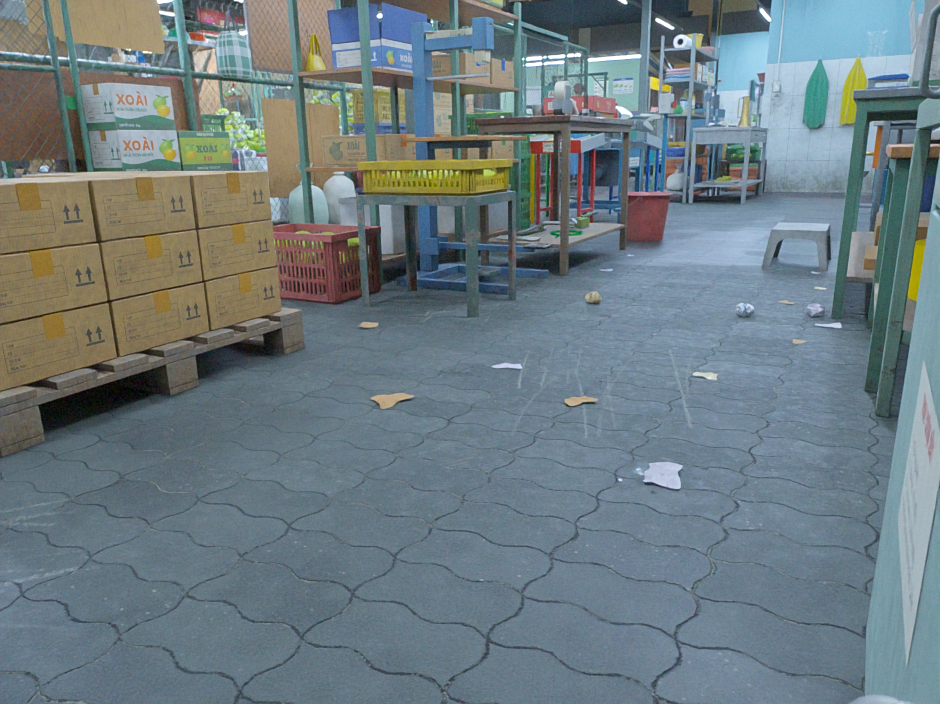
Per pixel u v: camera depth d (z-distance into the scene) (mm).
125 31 4506
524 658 929
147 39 4647
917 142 1545
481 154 3718
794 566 1118
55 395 1677
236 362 2270
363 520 1284
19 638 987
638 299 3074
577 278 3592
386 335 2563
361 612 1028
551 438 1627
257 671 915
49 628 1007
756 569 1112
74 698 876
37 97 4146
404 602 1049
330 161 3641
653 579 1092
